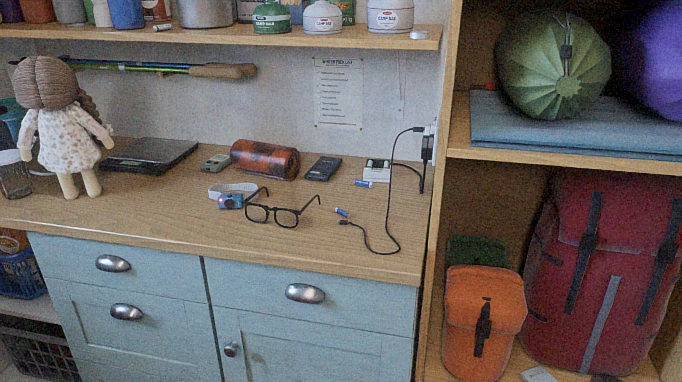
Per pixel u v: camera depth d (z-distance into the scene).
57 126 1.049
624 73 0.905
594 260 1.013
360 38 0.985
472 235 1.389
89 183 1.145
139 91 1.477
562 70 0.769
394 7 1.011
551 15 0.873
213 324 1.113
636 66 0.850
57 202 1.146
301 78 1.326
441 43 1.192
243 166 1.259
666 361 1.139
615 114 0.934
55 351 1.641
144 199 1.155
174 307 1.107
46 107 1.014
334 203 1.125
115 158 1.336
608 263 1.008
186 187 1.213
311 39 1.008
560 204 1.004
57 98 1.007
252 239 0.985
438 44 0.950
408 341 0.977
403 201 1.130
